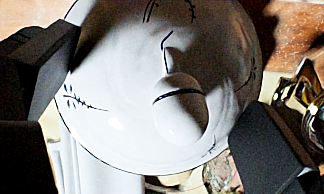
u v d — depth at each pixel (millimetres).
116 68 83
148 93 83
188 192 534
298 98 286
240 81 93
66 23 81
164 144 91
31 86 56
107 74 84
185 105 70
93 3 95
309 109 256
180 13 84
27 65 54
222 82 88
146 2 85
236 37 93
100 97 86
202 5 89
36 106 65
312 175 70
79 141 108
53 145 395
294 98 296
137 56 82
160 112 72
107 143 97
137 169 113
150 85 83
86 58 87
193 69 84
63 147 390
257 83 113
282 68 343
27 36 72
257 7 304
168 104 71
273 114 92
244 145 96
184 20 84
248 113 101
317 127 253
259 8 305
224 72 88
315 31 308
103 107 87
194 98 71
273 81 355
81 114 96
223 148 118
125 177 409
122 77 83
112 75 83
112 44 83
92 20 91
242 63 93
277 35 319
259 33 322
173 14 84
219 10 92
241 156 95
